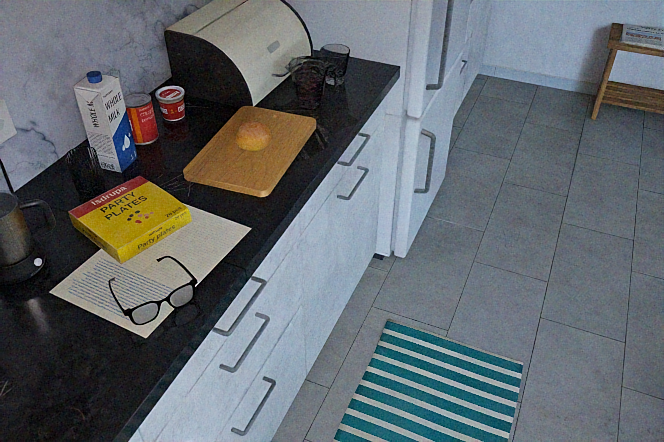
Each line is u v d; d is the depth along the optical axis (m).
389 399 2.033
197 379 1.256
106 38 1.562
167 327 1.114
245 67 1.670
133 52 1.669
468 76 3.328
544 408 2.018
